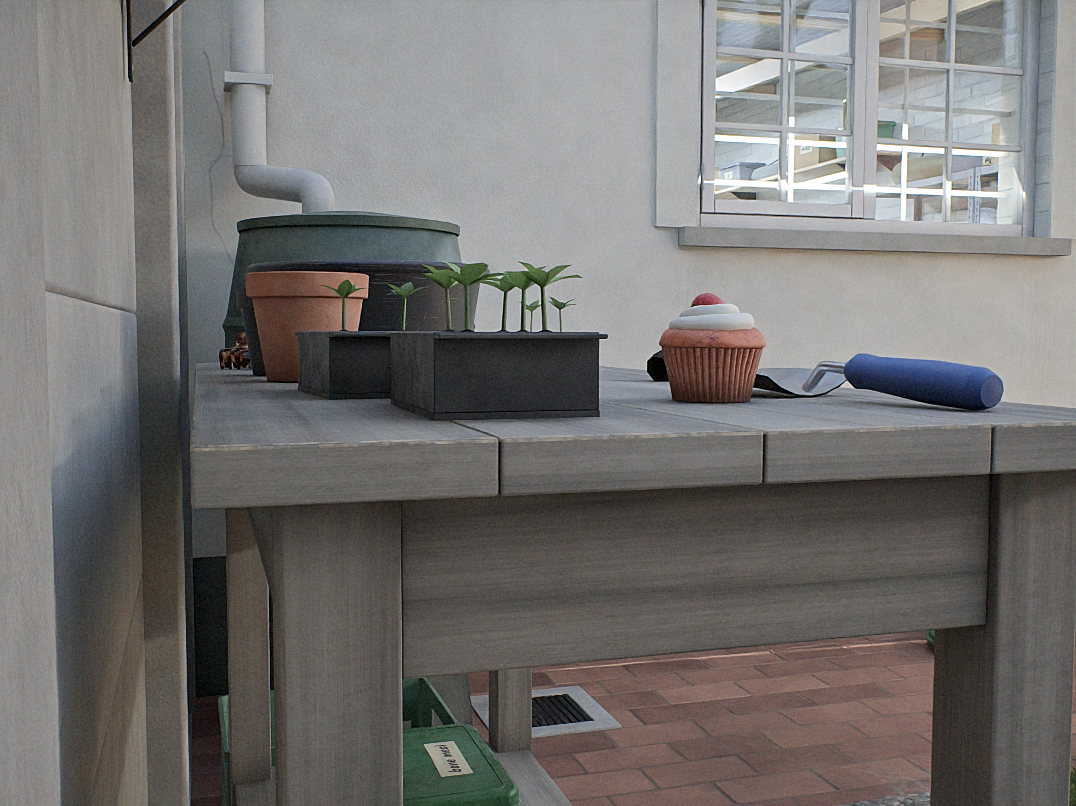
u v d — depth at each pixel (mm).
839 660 3049
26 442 149
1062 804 685
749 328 776
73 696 597
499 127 2875
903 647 3176
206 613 2729
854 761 2338
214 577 2729
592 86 2943
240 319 2253
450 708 2375
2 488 130
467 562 569
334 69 2741
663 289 3043
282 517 532
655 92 2998
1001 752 668
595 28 2935
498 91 2868
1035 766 677
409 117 2804
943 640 709
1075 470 671
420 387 655
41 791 156
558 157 2928
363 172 2779
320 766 545
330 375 804
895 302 3267
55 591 532
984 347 3371
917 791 2182
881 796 2159
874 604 644
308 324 1049
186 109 2645
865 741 2448
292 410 697
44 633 162
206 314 2689
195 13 2636
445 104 2829
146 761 1311
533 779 1696
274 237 2220
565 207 2943
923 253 3284
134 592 1146
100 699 750
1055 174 3392
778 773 2274
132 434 1167
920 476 591
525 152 2901
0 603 128
